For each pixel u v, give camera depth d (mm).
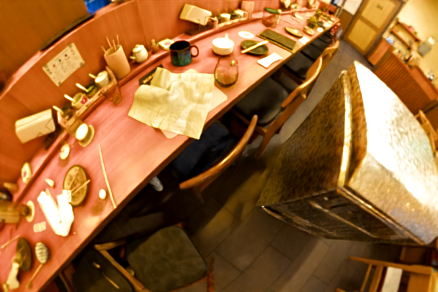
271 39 781
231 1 742
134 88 576
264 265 889
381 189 239
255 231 1016
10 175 266
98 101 519
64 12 269
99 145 458
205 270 548
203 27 743
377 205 249
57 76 336
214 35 777
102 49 444
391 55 1375
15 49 182
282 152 1170
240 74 628
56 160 412
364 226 398
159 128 501
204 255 922
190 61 640
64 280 388
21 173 322
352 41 2833
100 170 424
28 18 165
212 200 1109
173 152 475
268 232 1012
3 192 223
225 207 1091
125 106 535
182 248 588
